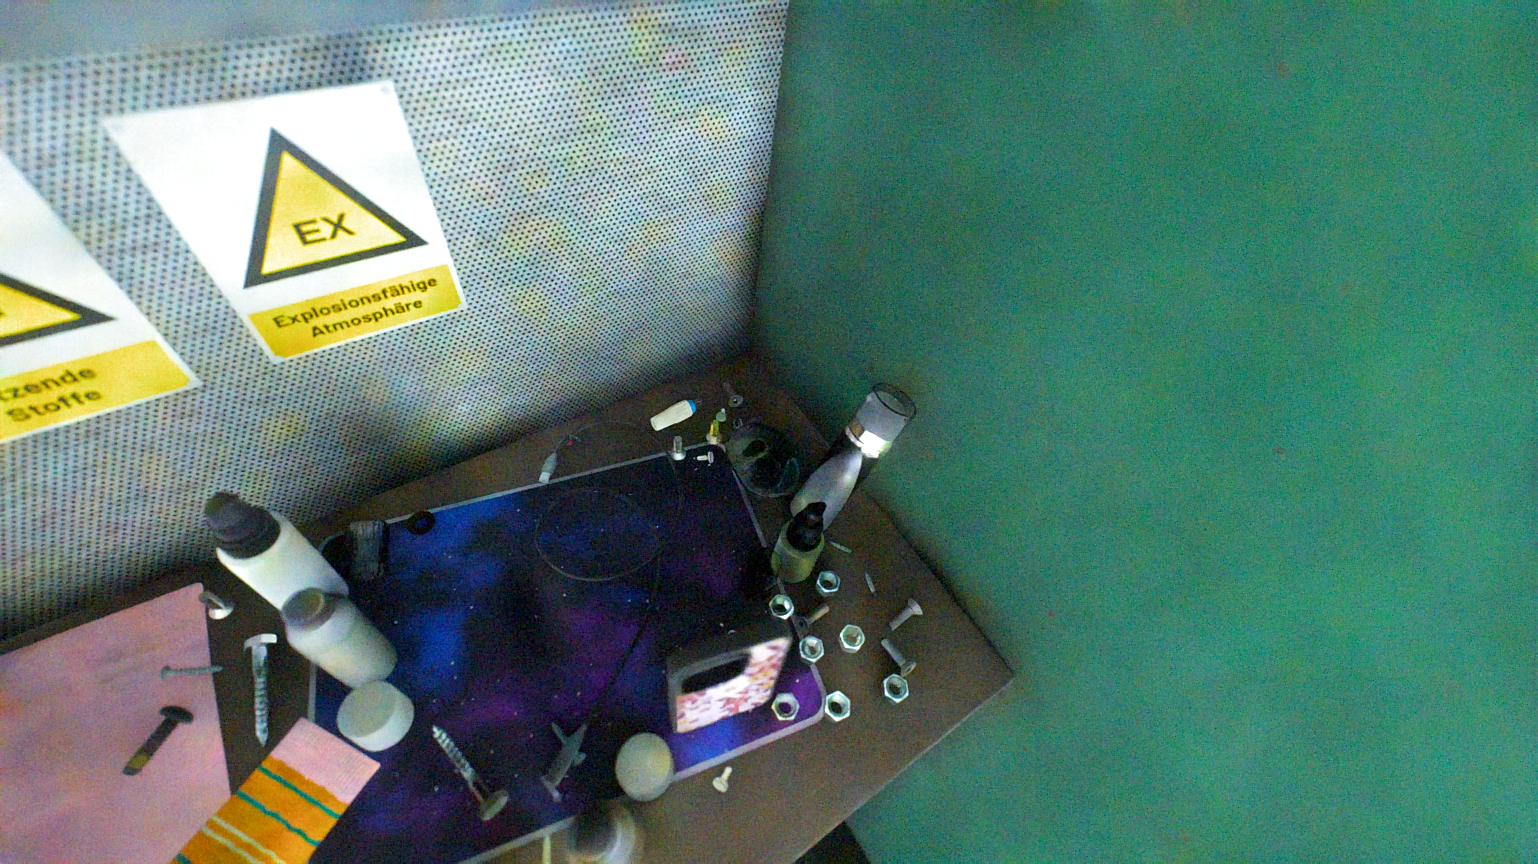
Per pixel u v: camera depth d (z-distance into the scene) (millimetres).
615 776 446
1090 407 385
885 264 496
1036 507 454
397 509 553
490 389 578
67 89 301
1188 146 289
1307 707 339
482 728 454
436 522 547
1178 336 325
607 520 568
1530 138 206
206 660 461
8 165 307
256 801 412
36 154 311
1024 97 348
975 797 694
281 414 479
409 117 390
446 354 525
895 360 529
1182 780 433
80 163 322
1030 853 639
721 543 567
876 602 553
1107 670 454
